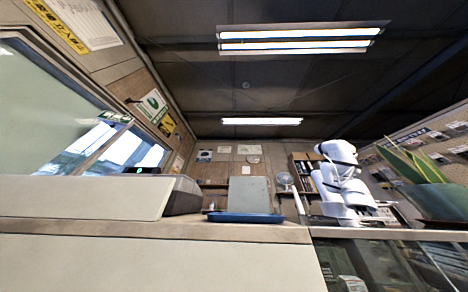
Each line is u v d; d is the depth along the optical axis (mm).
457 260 887
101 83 872
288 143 2660
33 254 222
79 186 314
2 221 259
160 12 1012
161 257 215
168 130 1704
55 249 226
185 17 1035
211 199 1860
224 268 204
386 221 531
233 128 2494
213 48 1234
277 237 230
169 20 1055
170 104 1749
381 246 1144
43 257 219
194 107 1985
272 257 212
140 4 974
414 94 1664
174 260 212
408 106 1850
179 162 2031
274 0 938
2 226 253
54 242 234
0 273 206
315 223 1614
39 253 223
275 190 1934
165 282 195
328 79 1500
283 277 196
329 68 1383
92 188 309
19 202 289
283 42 983
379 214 1378
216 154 2485
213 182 2055
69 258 217
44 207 279
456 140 1030
